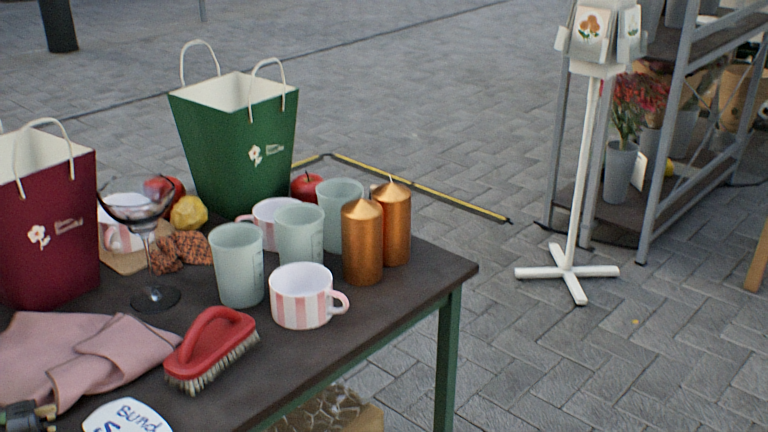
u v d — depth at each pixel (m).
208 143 1.332
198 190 1.437
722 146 3.461
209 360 0.980
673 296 2.588
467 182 3.432
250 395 0.973
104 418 0.925
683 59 2.383
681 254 2.854
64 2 5.307
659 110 2.935
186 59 5.296
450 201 3.235
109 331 1.071
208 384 0.992
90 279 1.189
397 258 1.255
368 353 1.149
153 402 0.961
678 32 2.756
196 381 0.973
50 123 4.104
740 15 2.677
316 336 1.087
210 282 1.218
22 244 1.053
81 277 1.171
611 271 2.673
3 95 4.570
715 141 3.489
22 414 0.842
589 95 2.347
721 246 2.903
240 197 1.356
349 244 1.175
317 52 5.470
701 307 2.533
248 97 1.262
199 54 5.424
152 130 4.030
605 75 2.231
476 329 2.415
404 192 1.216
